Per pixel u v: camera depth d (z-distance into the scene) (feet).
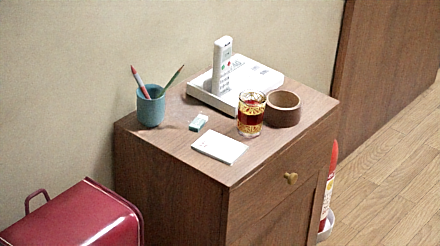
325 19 8.419
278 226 6.751
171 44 6.459
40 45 5.312
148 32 6.160
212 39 6.896
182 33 6.515
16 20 5.056
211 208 5.946
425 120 10.972
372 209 9.473
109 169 6.506
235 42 7.210
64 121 5.822
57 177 6.026
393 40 9.772
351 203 9.532
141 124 6.221
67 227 5.292
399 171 10.065
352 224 9.247
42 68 5.417
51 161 5.895
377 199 9.619
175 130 6.189
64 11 5.356
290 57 8.158
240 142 6.125
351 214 9.380
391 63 10.039
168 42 6.416
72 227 5.296
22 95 5.375
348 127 9.803
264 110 6.328
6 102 5.285
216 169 5.854
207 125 6.267
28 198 5.373
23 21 5.106
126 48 6.031
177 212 6.227
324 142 6.723
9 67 5.176
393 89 10.481
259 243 6.588
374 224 9.272
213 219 5.989
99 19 5.660
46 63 5.427
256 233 6.407
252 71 6.706
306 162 6.601
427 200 9.665
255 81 6.582
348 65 9.028
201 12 6.601
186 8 6.415
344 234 9.109
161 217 6.387
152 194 6.323
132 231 5.473
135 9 5.924
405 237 9.136
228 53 6.257
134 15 5.944
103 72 5.937
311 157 6.639
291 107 6.476
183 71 6.753
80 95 5.841
